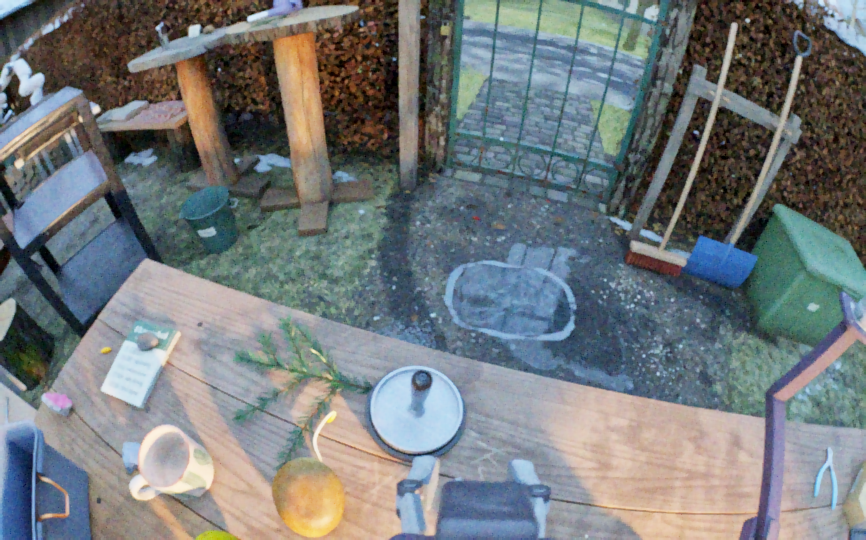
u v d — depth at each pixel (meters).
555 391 0.494
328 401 0.478
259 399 0.454
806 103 1.070
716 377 1.303
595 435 0.447
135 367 0.471
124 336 0.526
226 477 0.391
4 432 0.239
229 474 0.395
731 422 0.438
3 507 0.181
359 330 0.558
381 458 0.429
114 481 0.352
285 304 1.537
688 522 0.346
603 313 1.547
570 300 1.589
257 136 2.642
